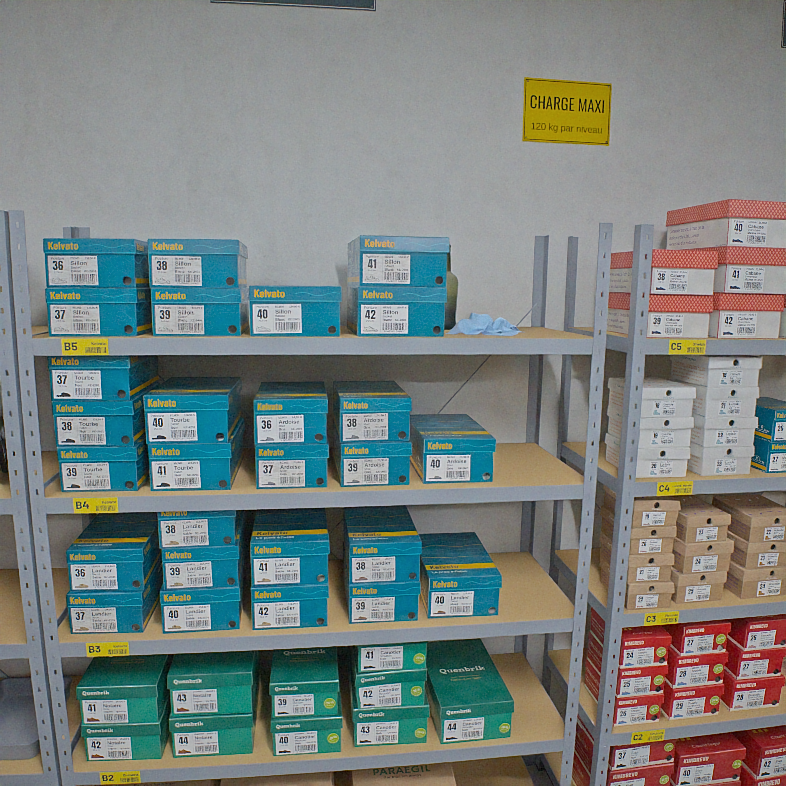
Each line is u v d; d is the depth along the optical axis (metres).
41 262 1.970
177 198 1.991
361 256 1.639
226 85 1.954
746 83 2.156
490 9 2.013
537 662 2.421
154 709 1.777
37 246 1.961
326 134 2.015
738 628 2.029
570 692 1.891
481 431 1.856
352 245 1.804
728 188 2.209
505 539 2.319
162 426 1.644
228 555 1.723
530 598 1.972
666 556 1.880
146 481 1.761
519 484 1.781
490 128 2.075
